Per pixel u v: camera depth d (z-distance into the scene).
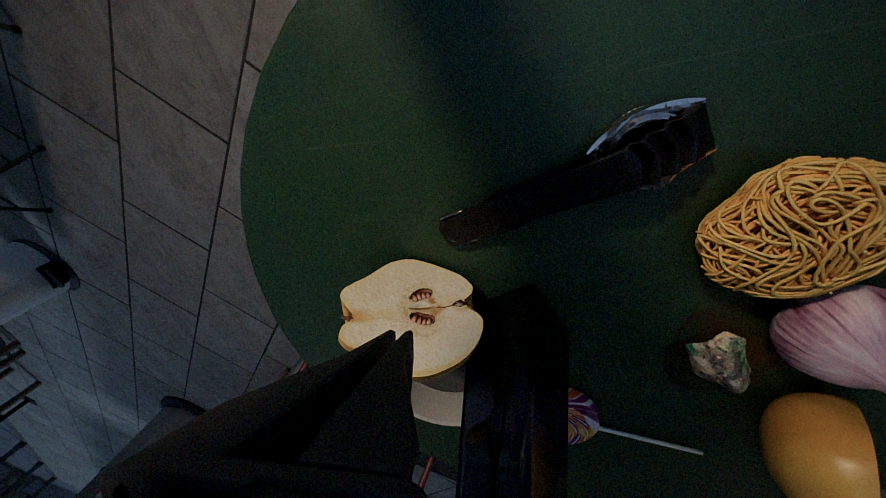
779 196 0.136
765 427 0.218
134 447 2.271
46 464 6.180
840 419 0.189
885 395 0.214
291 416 0.074
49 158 1.307
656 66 0.144
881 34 0.123
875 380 0.155
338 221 0.236
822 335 0.164
